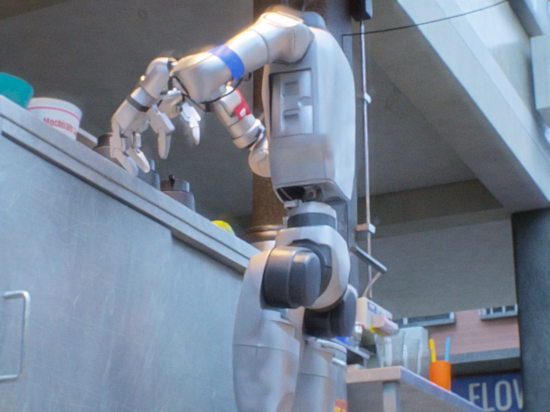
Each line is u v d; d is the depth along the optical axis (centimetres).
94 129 828.9
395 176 920.0
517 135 802.6
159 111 233.5
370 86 764.1
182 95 232.7
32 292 172.3
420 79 676.6
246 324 188.1
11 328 166.4
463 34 704.4
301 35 202.8
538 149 864.0
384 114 806.7
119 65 733.0
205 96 193.0
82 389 180.2
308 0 227.8
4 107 170.6
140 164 214.9
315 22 217.5
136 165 230.8
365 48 639.5
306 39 204.3
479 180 924.0
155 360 201.4
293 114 205.1
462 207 923.4
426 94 696.0
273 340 186.1
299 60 207.4
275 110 206.5
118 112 208.4
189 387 213.9
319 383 206.2
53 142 181.0
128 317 195.6
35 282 173.4
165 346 205.2
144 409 195.7
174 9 665.7
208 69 191.2
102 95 775.0
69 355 178.4
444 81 679.0
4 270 166.9
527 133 835.3
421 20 623.4
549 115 863.5
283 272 188.8
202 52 717.1
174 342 211.5
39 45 705.7
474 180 925.8
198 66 191.3
